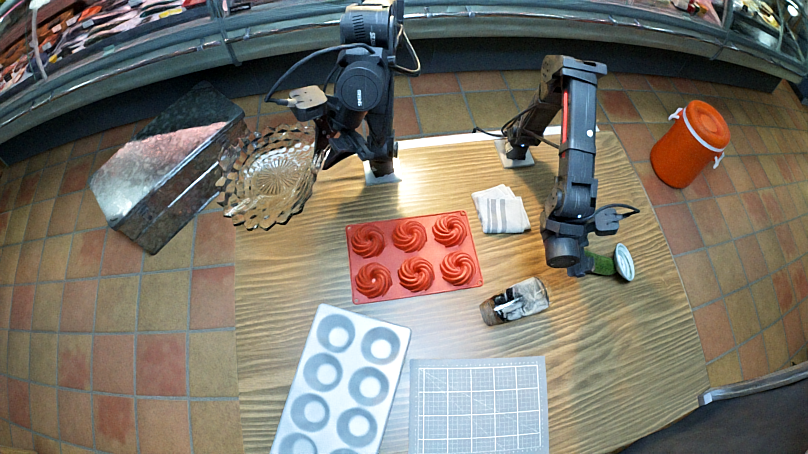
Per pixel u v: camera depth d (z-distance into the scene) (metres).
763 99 2.381
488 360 0.745
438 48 1.996
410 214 0.907
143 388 1.316
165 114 1.584
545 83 0.636
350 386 0.678
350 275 0.830
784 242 1.657
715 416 0.539
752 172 1.921
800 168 1.999
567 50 2.076
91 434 1.173
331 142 0.558
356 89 0.461
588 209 0.567
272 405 0.697
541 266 0.846
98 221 1.697
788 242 1.656
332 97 0.527
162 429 1.241
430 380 0.727
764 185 1.873
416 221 0.877
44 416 1.157
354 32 0.465
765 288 1.516
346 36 0.470
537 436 0.666
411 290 0.814
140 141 1.509
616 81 2.231
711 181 1.862
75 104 1.529
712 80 2.335
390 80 0.546
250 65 1.889
